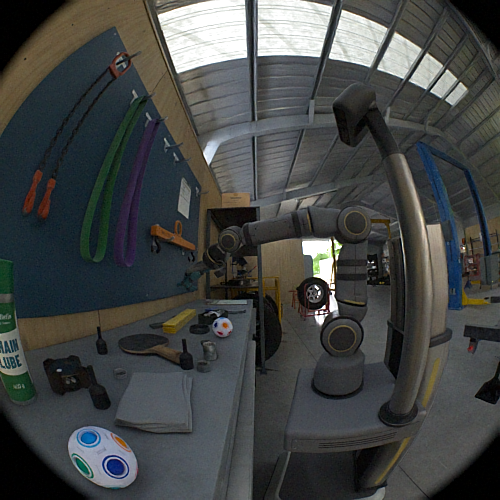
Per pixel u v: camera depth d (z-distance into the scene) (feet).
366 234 1.135
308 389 1.091
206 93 5.091
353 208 1.178
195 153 4.882
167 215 3.251
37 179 0.487
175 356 1.030
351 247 1.179
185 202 4.209
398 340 1.030
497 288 4.266
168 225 3.301
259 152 10.085
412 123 7.854
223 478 0.216
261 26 2.674
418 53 2.403
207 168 6.397
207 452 0.304
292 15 2.234
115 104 1.281
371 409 0.649
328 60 4.235
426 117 7.167
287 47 3.641
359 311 1.071
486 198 9.910
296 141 9.798
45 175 0.636
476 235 13.496
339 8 1.585
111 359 0.830
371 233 39.436
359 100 0.757
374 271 41.242
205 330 1.851
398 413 0.461
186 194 4.258
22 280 0.433
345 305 1.119
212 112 6.162
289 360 6.005
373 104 0.810
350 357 1.008
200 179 5.564
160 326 1.863
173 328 1.746
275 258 21.190
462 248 14.683
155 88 2.080
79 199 1.118
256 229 1.394
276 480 0.755
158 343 1.277
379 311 10.950
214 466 0.238
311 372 1.368
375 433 0.449
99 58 0.621
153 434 0.327
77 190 1.074
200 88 4.822
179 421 0.405
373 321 9.052
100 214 1.463
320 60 4.103
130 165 1.938
